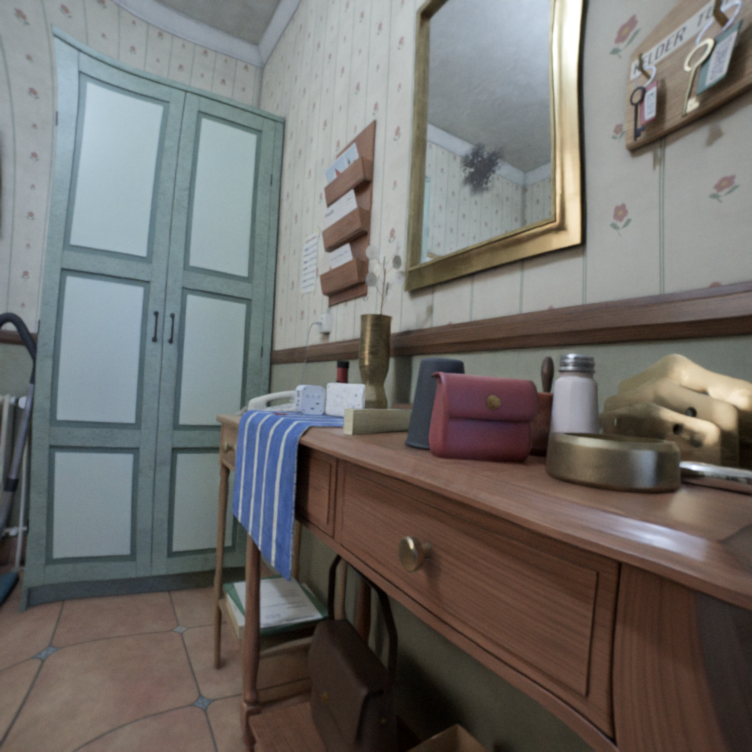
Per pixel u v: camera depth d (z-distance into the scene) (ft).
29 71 6.648
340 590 4.064
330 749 2.733
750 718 0.797
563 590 0.990
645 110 1.949
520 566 1.106
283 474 2.402
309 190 5.921
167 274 6.126
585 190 2.333
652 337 1.961
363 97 4.701
